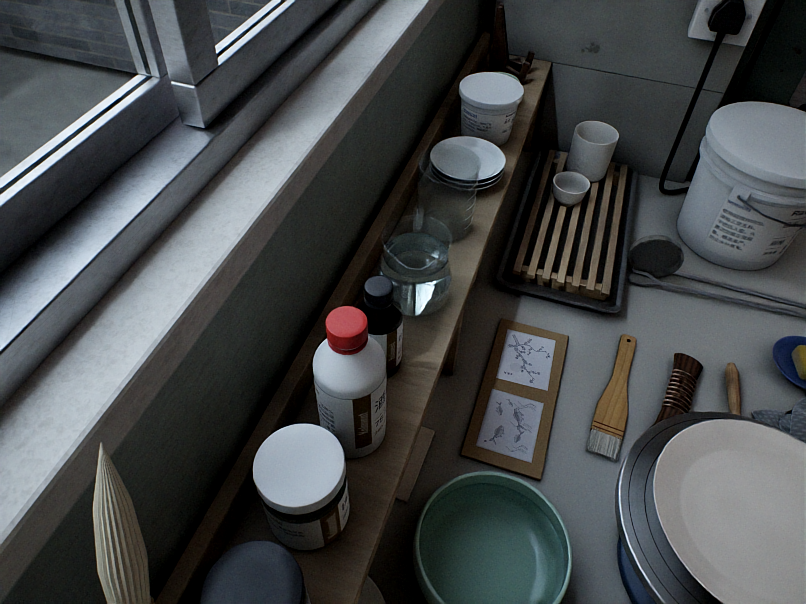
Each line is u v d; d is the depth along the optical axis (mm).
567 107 1101
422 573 571
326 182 565
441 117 863
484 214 766
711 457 591
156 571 440
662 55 986
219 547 470
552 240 963
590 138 1073
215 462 489
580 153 1029
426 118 876
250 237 447
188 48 426
